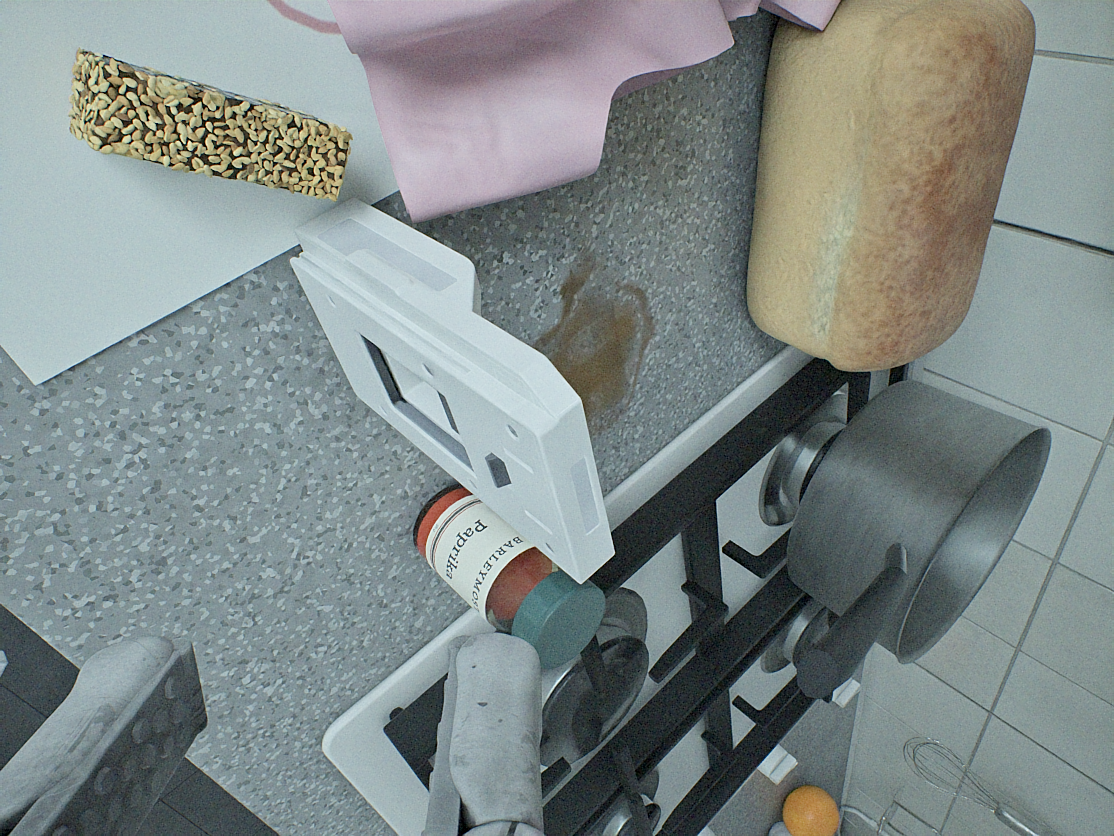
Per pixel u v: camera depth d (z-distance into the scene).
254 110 0.204
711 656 0.608
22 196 0.203
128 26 0.202
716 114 0.370
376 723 0.391
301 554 0.319
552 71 0.248
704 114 0.364
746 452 0.474
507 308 0.335
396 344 0.222
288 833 0.392
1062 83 0.477
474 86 0.248
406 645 0.389
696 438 0.477
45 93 0.197
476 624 0.411
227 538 0.292
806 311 0.398
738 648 0.609
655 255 0.385
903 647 0.551
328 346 0.285
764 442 0.477
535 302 0.345
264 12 0.222
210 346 0.256
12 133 0.196
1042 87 0.486
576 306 0.364
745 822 0.986
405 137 0.246
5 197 0.201
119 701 0.100
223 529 0.290
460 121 0.248
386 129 0.246
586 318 0.371
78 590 0.262
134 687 0.103
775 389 0.518
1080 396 0.587
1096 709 0.765
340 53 0.241
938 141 0.322
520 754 0.093
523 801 0.086
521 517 0.230
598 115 0.249
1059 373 0.589
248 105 0.201
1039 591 0.733
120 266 0.226
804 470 0.566
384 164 0.267
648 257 0.382
